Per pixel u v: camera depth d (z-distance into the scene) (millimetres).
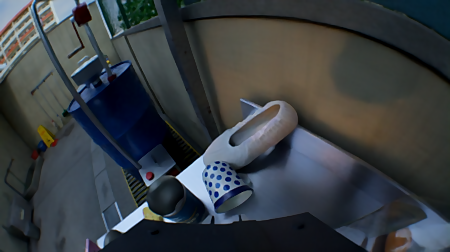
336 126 284
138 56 1317
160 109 1982
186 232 66
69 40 2135
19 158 1355
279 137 309
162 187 272
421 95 104
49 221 929
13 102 1263
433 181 102
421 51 74
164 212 262
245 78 423
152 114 1065
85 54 2651
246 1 243
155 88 1534
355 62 182
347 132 267
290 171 334
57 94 2414
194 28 435
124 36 1243
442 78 60
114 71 910
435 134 94
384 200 198
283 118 292
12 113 1286
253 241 52
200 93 569
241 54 373
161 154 989
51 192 1309
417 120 123
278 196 300
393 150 186
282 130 299
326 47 208
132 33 1022
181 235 63
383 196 198
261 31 285
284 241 53
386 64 139
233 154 329
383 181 189
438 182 89
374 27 118
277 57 301
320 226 58
